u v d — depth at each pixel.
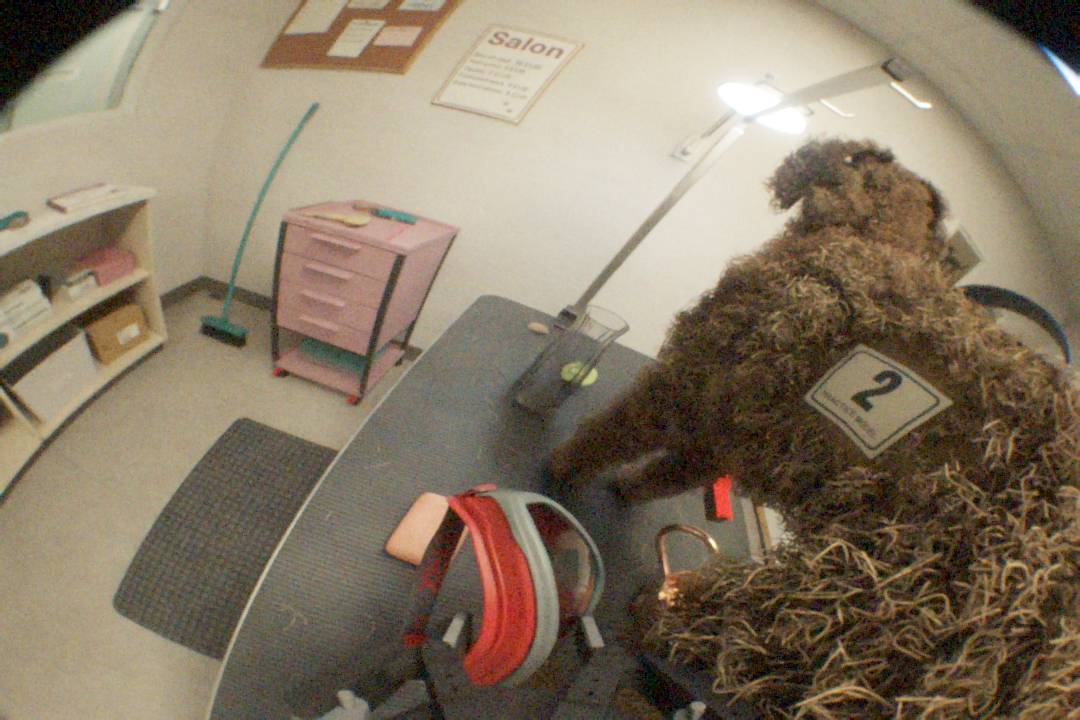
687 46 0.448
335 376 1.308
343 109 0.680
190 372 1.052
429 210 1.062
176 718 0.275
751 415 0.209
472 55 0.530
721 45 0.416
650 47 0.475
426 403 0.473
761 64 0.449
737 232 1.014
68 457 0.563
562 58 0.543
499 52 0.523
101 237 0.527
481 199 1.023
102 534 0.527
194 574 0.643
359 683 0.078
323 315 1.004
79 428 0.640
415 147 0.848
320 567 0.270
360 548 0.302
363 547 0.305
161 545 0.635
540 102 0.703
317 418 1.231
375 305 0.965
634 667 0.107
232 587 0.684
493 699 0.079
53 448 0.530
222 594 0.652
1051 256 0.541
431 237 0.914
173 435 0.875
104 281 0.564
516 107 0.717
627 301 1.314
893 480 0.112
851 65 0.327
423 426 0.444
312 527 0.294
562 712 0.067
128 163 0.389
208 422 0.983
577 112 0.728
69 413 0.584
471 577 0.331
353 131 0.768
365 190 0.984
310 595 0.246
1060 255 0.478
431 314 1.450
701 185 0.896
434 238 0.926
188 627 0.521
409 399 0.465
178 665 0.418
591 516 0.455
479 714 0.064
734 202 0.924
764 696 0.076
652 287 1.251
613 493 0.501
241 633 0.186
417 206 1.048
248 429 1.047
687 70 0.536
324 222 0.779
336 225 0.790
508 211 1.058
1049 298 0.704
